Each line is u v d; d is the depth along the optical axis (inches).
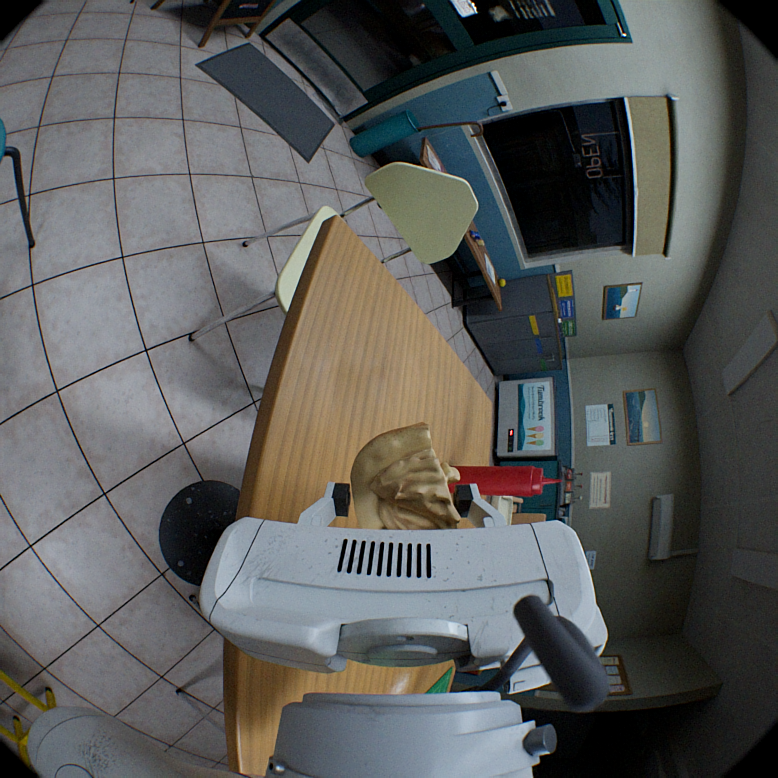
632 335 124.34
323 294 11.82
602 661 70.04
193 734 17.60
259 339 41.73
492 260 106.28
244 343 39.54
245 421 38.97
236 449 37.33
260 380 41.57
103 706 10.05
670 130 31.96
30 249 13.66
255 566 4.90
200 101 27.90
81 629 13.85
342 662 4.17
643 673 49.05
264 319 42.58
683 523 91.40
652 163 44.89
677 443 107.98
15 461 13.16
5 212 9.15
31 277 14.54
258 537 5.56
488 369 151.01
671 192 49.41
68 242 17.76
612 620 93.59
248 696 6.26
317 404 11.21
